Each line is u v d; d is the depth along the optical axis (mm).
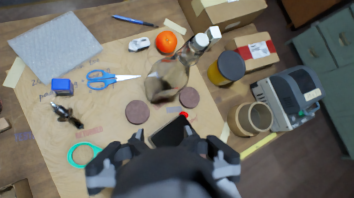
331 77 1765
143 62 576
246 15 627
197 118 596
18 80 462
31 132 450
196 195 71
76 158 468
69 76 501
